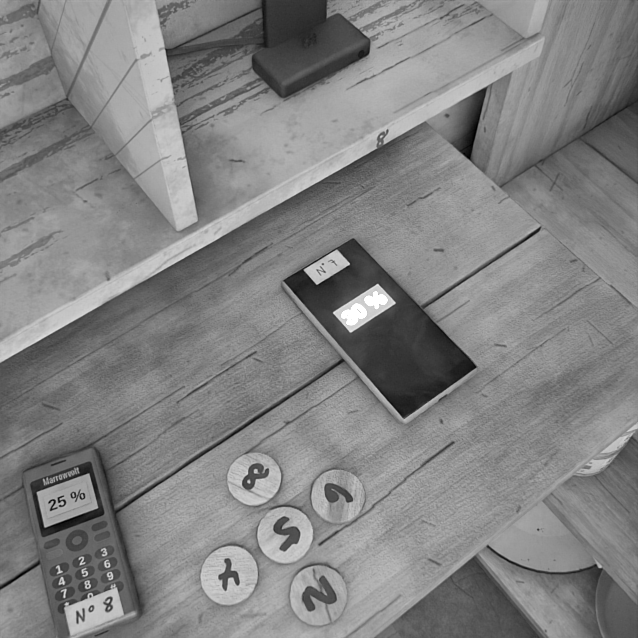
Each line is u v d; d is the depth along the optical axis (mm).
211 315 561
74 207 381
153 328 556
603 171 766
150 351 546
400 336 542
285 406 525
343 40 426
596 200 747
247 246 593
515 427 518
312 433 515
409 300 557
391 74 430
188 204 363
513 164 742
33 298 354
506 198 618
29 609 458
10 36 377
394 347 537
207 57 437
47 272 362
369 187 623
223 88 424
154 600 460
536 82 655
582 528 928
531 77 644
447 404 526
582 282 578
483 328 557
